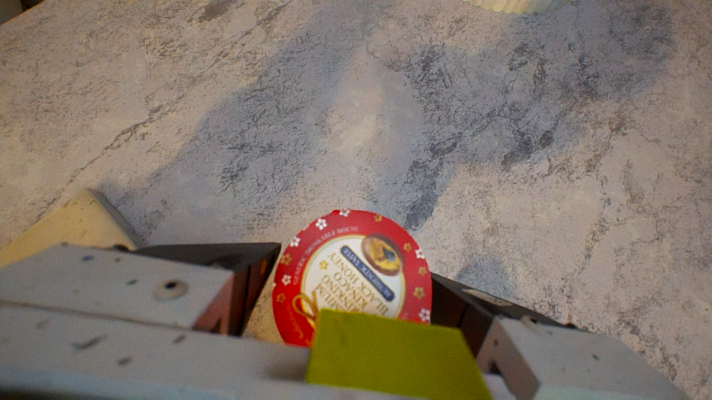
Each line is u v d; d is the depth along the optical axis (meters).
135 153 0.247
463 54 0.291
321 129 0.260
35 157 0.244
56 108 0.259
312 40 0.292
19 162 0.242
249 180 0.242
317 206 0.237
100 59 0.278
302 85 0.274
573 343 0.074
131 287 0.057
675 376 0.204
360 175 0.246
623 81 0.285
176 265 0.066
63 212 0.214
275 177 0.244
